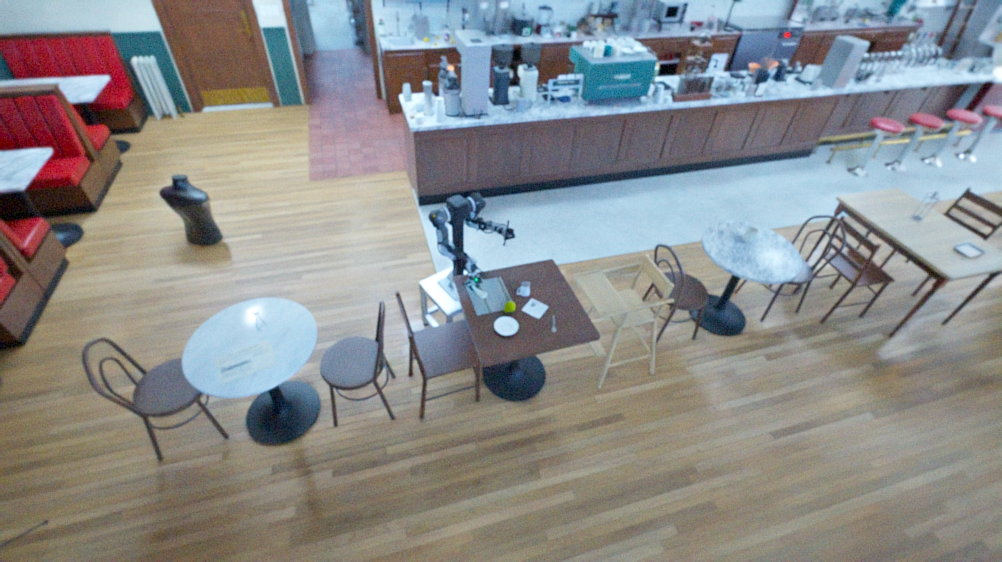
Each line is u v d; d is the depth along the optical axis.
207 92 6.537
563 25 7.076
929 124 5.725
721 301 3.988
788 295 3.954
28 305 3.638
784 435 3.298
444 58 4.718
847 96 6.055
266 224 4.780
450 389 3.451
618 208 5.275
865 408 3.491
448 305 3.423
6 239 3.526
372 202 5.147
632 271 3.366
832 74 5.676
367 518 2.777
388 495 2.879
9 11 5.346
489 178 5.155
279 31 6.203
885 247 4.964
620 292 3.478
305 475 2.946
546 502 2.891
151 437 2.830
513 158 5.067
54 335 3.647
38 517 2.702
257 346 2.732
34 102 4.374
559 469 3.046
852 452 3.226
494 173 5.124
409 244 4.649
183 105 6.445
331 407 3.300
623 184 5.655
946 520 2.919
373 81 7.644
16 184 3.814
